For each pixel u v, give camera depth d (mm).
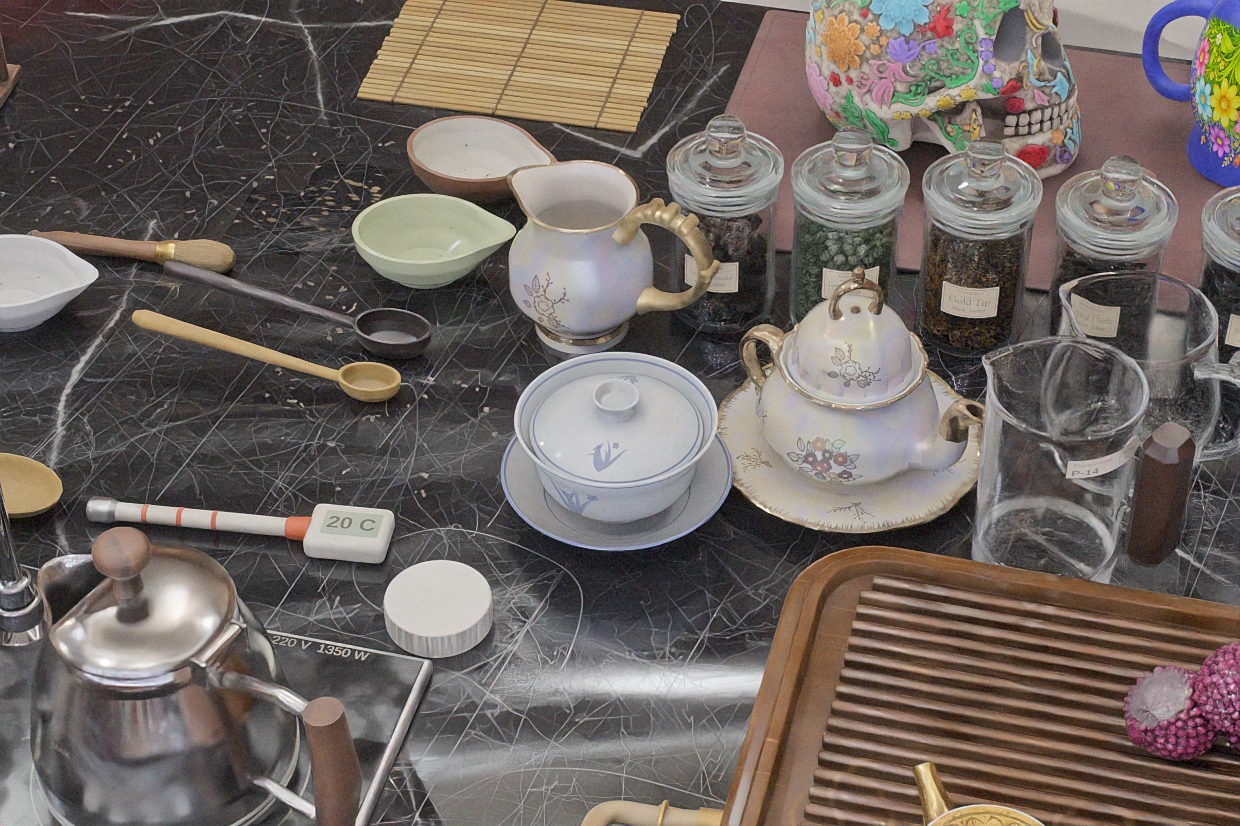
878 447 1359
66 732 1161
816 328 1353
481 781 1248
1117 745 1194
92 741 1155
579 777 1249
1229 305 1433
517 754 1261
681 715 1280
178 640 1145
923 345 1503
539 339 1511
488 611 1320
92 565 1204
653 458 1334
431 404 1466
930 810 1084
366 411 1462
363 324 1506
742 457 1406
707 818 1200
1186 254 1562
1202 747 1166
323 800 1157
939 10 1550
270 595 1349
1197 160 1624
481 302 1539
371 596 1347
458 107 1696
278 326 1523
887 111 1586
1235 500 1397
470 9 1789
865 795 1169
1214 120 1587
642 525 1378
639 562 1365
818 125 1673
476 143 1638
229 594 1173
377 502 1403
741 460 1403
